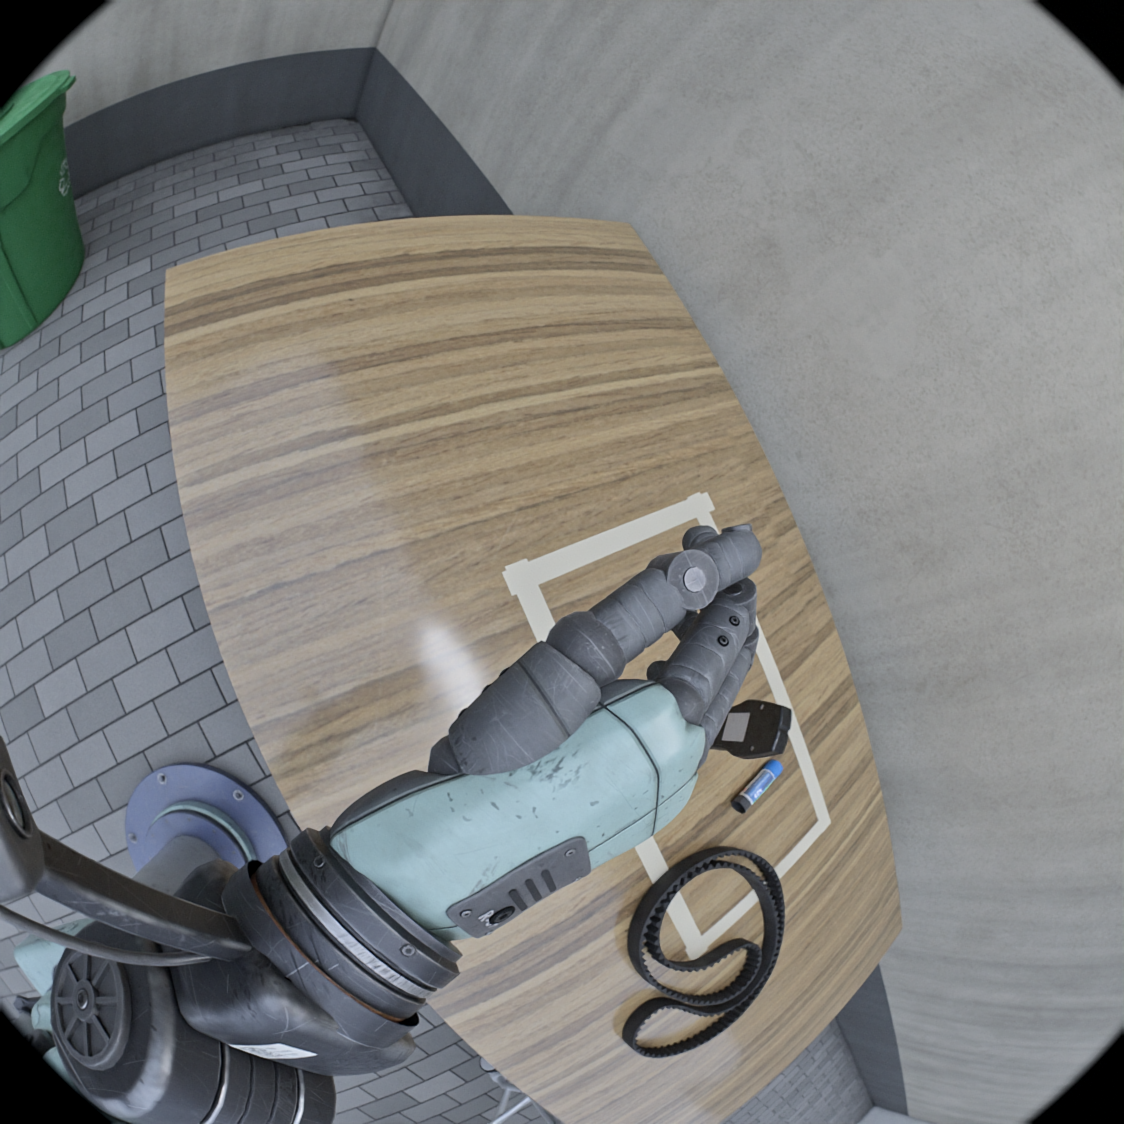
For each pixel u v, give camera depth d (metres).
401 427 0.536
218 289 0.456
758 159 0.606
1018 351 0.440
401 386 0.548
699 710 0.124
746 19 0.412
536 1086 0.372
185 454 0.412
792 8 0.340
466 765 0.110
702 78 0.563
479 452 0.573
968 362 0.519
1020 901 0.609
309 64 1.059
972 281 0.450
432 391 0.564
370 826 0.099
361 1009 0.068
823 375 0.743
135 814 0.718
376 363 0.539
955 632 0.703
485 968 0.416
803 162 0.551
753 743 0.489
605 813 0.110
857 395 0.708
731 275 0.785
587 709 0.118
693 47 0.523
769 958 0.550
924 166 0.402
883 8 0.233
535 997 0.425
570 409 0.647
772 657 0.706
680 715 0.120
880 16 0.250
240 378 0.457
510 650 0.533
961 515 0.629
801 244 0.647
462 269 0.629
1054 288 0.341
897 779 0.911
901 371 0.622
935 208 0.432
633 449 0.678
